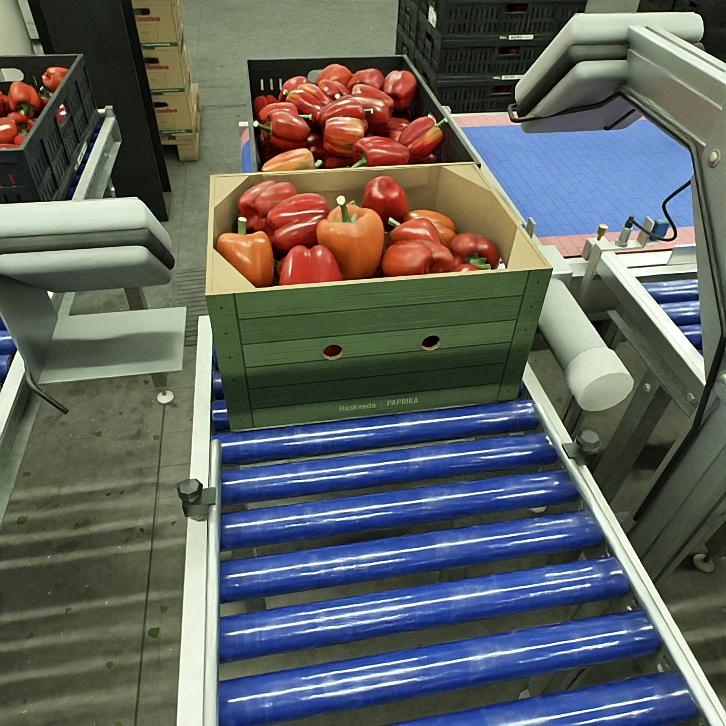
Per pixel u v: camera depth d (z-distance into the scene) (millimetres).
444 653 576
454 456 760
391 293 675
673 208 1278
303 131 1147
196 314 2332
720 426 664
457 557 663
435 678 563
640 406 1048
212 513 661
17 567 1567
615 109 863
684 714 549
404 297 682
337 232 715
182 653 578
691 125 663
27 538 1628
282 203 773
